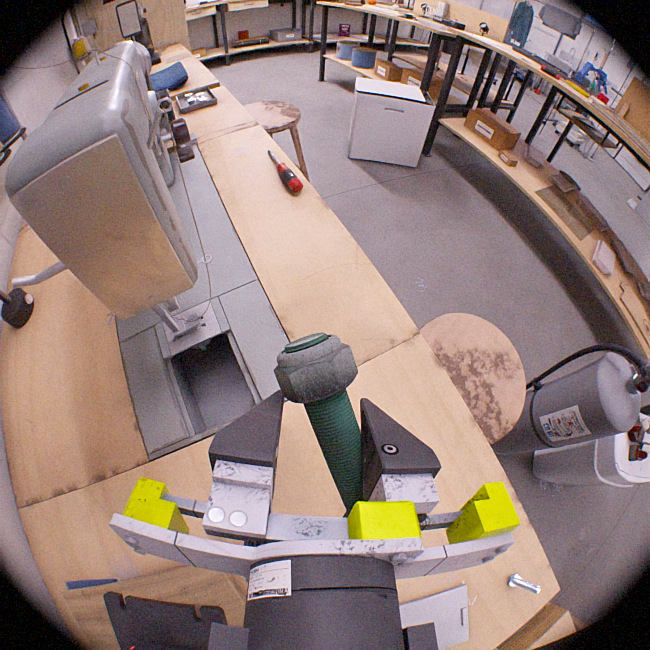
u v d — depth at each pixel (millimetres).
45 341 279
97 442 237
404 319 317
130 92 132
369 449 132
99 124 86
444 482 243
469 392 548
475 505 96
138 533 74
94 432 241
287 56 2773
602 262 995
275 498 233
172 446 245
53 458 220
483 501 97
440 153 1773
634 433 530
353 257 350
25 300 280
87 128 84
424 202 1506
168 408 260
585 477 640
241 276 330
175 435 250
